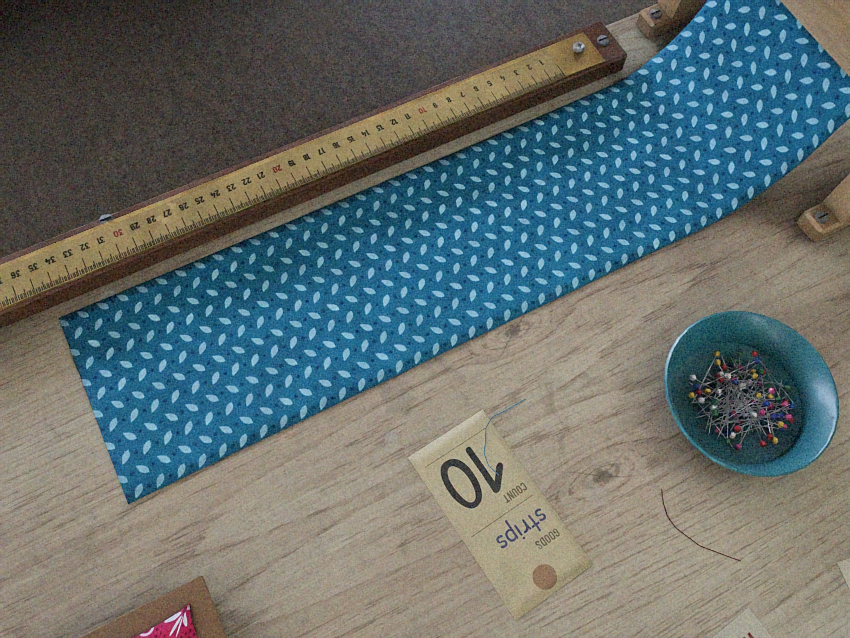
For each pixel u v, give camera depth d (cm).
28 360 45.2
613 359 46.3
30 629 39.5
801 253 49.6
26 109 149.4
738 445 43.6
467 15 162.2
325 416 44.4
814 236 49.3
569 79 52.7
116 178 143.9
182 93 152.1
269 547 41.4
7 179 143.1
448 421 44.5
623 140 52.5
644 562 41.7
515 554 41.7
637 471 43.7
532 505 42.7
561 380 45.7
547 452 43.9
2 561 40.8
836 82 46.0
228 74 154.2
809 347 44.6
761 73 49.2
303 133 149.2
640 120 53.1
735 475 43.7
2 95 150.6
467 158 51.5
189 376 45.0
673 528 42.5
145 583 40.5
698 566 41.7
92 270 45.5
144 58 155.2
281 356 45.6
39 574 40.6
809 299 48.3
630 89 54.0
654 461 43.9
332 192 50.3
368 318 46.8
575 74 52.7
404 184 50.6
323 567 41.1
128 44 156.5
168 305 46.7
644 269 48.8
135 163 145.3
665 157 52.0
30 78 152.4
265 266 47.9
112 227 46.7
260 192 48.0
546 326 47.0
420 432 44.2
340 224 49.3
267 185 48.2
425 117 50.6
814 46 46.7
